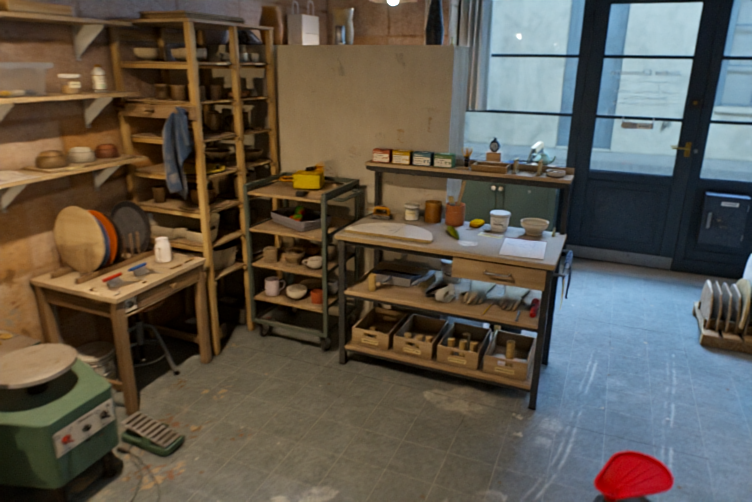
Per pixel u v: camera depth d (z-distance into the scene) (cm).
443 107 316.8
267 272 400.4
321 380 308.4
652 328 375.5
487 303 296.1
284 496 225.6
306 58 341.5
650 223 479.7
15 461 204.3
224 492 227.1
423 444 257.8
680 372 321.7
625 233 490.0
